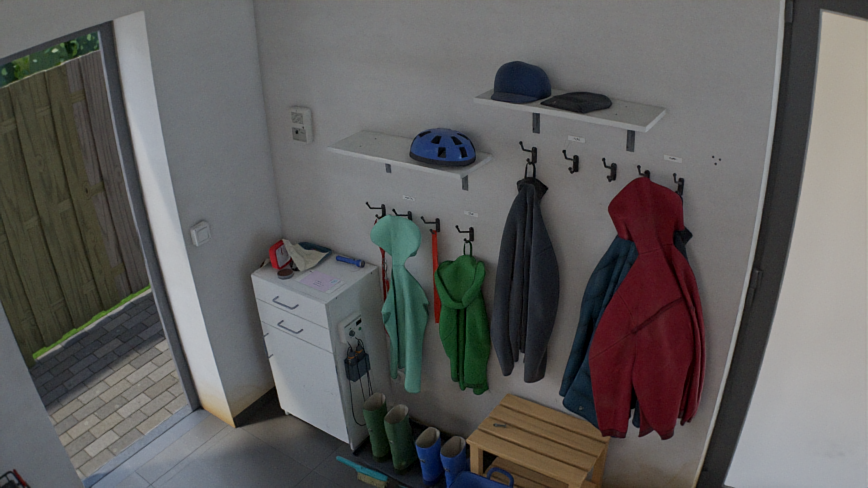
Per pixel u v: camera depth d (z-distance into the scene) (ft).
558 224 8.021
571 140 7.448
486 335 9.121
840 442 7.579
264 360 11.409
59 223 12.591
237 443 10.757
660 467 8.660
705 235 6.980
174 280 10.064
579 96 6.926
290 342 10.174
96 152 13.097
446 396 10.506
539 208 7.885
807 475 8.069
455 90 8.039
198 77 8.870
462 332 9.312
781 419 8.014
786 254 7.118
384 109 8.781
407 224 8.967
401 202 9.303
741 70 6.010
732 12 5.808
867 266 6.580
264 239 10.796
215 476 10.051
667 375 7.206
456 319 9.217
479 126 8.068
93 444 10.530
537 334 8.413
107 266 13.935
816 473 7.969
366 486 9.934
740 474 8.742
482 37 7.518
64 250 12.834
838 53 5.889
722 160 6.524
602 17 6.615
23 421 7.384
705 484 9.112
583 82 7.066
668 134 6.759
